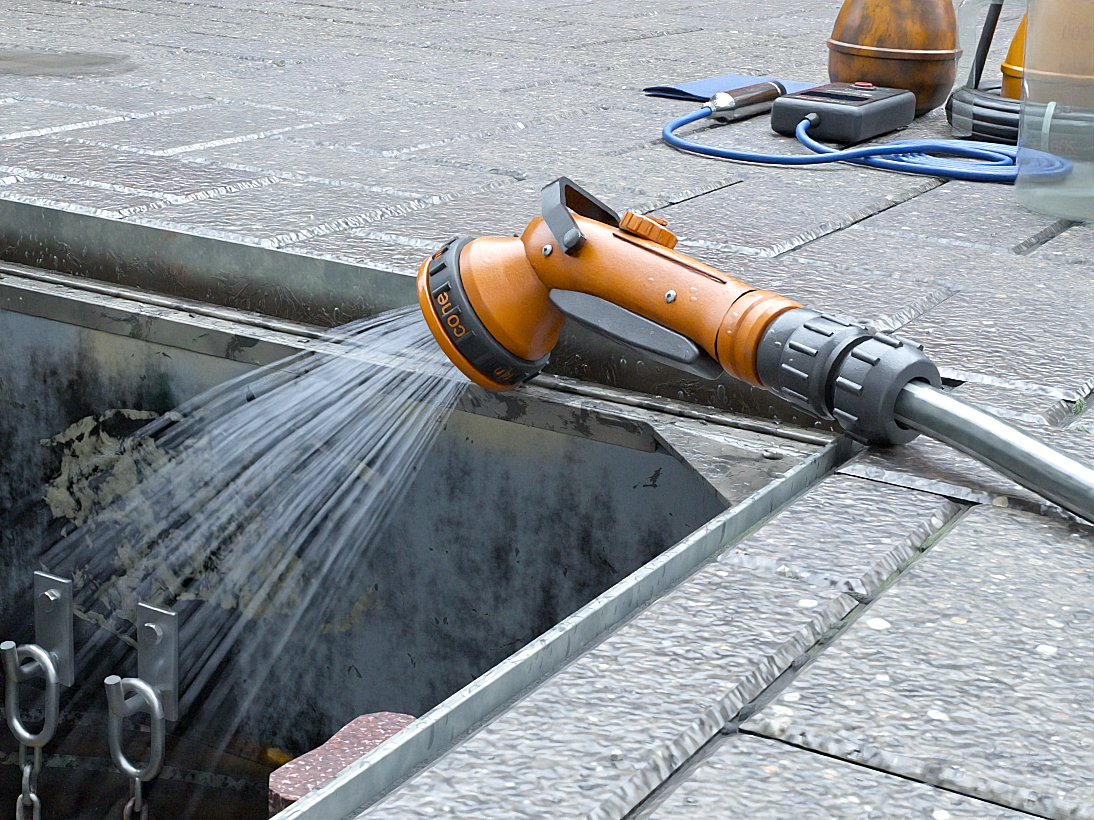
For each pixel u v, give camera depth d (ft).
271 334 2.995
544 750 1.482
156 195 3.460
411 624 2.957
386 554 2.949
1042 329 2.836
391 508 2.923
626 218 2.584
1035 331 2.823
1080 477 2.013
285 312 3.089
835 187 3.881
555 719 1.533
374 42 5.831
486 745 1.484
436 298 2.664
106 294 3.177
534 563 2.817
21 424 3.269
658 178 3.847
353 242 3.168
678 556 1.896
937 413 2.162
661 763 1.481
